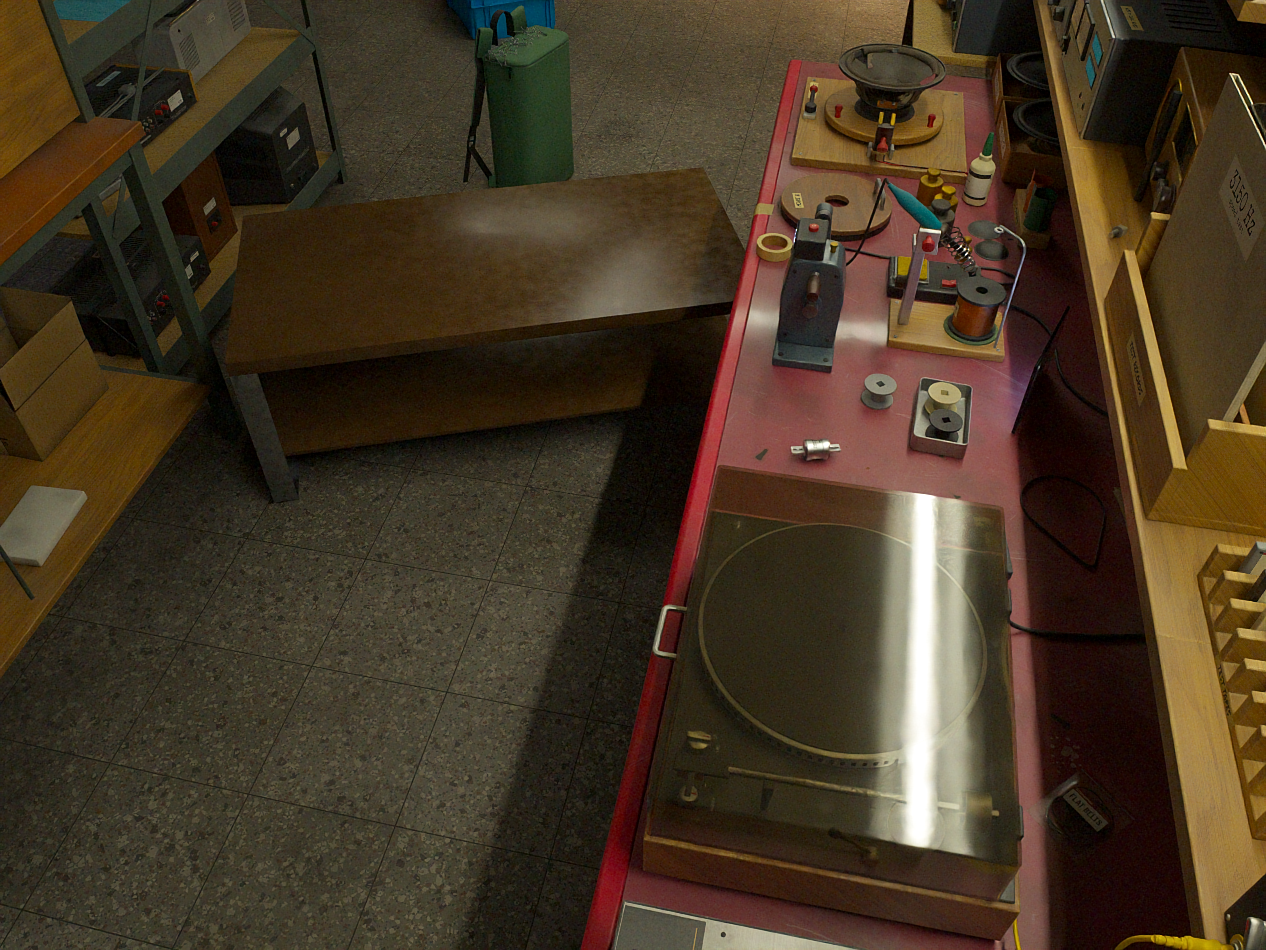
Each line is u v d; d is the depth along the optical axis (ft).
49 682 7.011
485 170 11.178
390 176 11.773
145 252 9.774
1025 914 3.215
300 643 7.254
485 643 7.261
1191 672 2.729
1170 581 2.947
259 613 7.436
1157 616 2.860
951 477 4.567
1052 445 4.712
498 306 7.611
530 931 5.861
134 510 8.139
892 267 5.581
